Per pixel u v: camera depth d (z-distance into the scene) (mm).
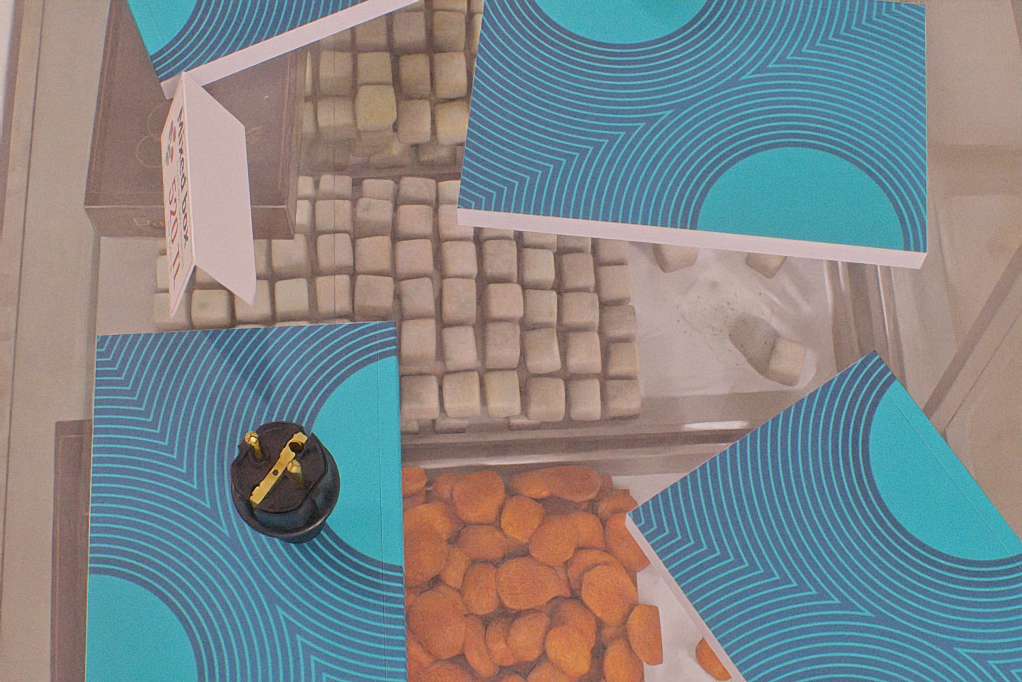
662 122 761
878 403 709
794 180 749
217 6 786
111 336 724
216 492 697
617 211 744
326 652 671
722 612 676
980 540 686
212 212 724
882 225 741
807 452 701
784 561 684
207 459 702
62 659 776
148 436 706
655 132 759
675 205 745
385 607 678
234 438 706
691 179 750
